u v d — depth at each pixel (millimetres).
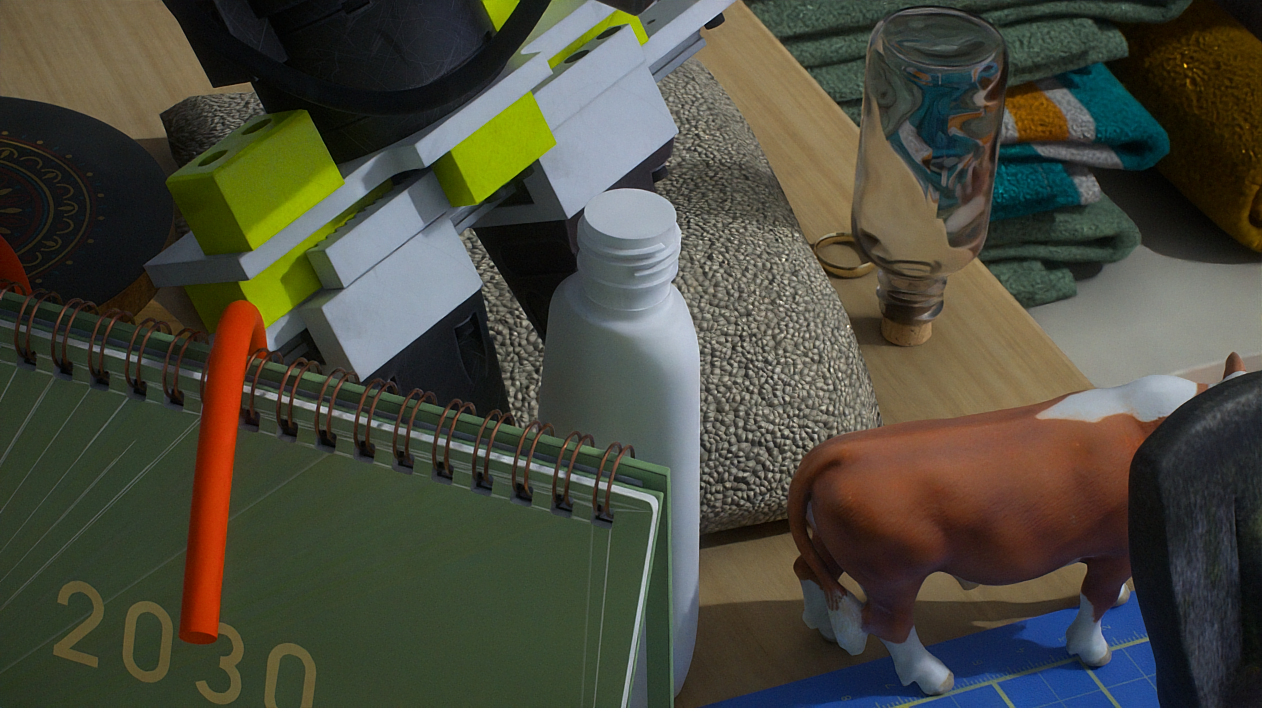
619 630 618
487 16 740
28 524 657
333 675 642
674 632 775
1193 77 1698
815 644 815
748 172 913
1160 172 1733
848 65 1513
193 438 638
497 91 727
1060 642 816
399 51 715
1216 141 1671
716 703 791
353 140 721
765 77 1047
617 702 623
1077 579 841
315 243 717
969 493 764
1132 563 657
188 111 964
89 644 660
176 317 920
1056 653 812
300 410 628
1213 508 648
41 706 668
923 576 776
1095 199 1602
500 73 734
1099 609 799
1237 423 651
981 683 802
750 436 834
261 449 633
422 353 729
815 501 765
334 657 641
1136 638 819
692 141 928
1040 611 830
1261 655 663
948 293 949
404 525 628
